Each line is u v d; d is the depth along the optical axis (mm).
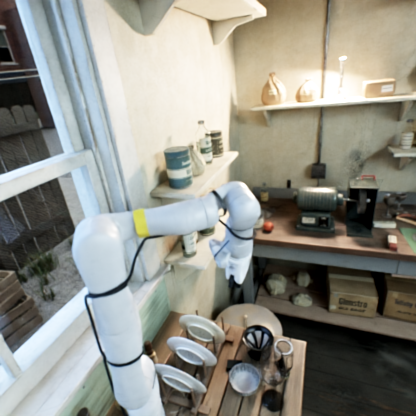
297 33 1839
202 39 1507
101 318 574
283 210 2145
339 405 1699
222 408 912
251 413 889
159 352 1127
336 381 1828
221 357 1076
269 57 1957
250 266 1998
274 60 1954
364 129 1931
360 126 1933
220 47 1767
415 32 1628
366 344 2038
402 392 1724
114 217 581
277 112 2092
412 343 2006
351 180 1753
